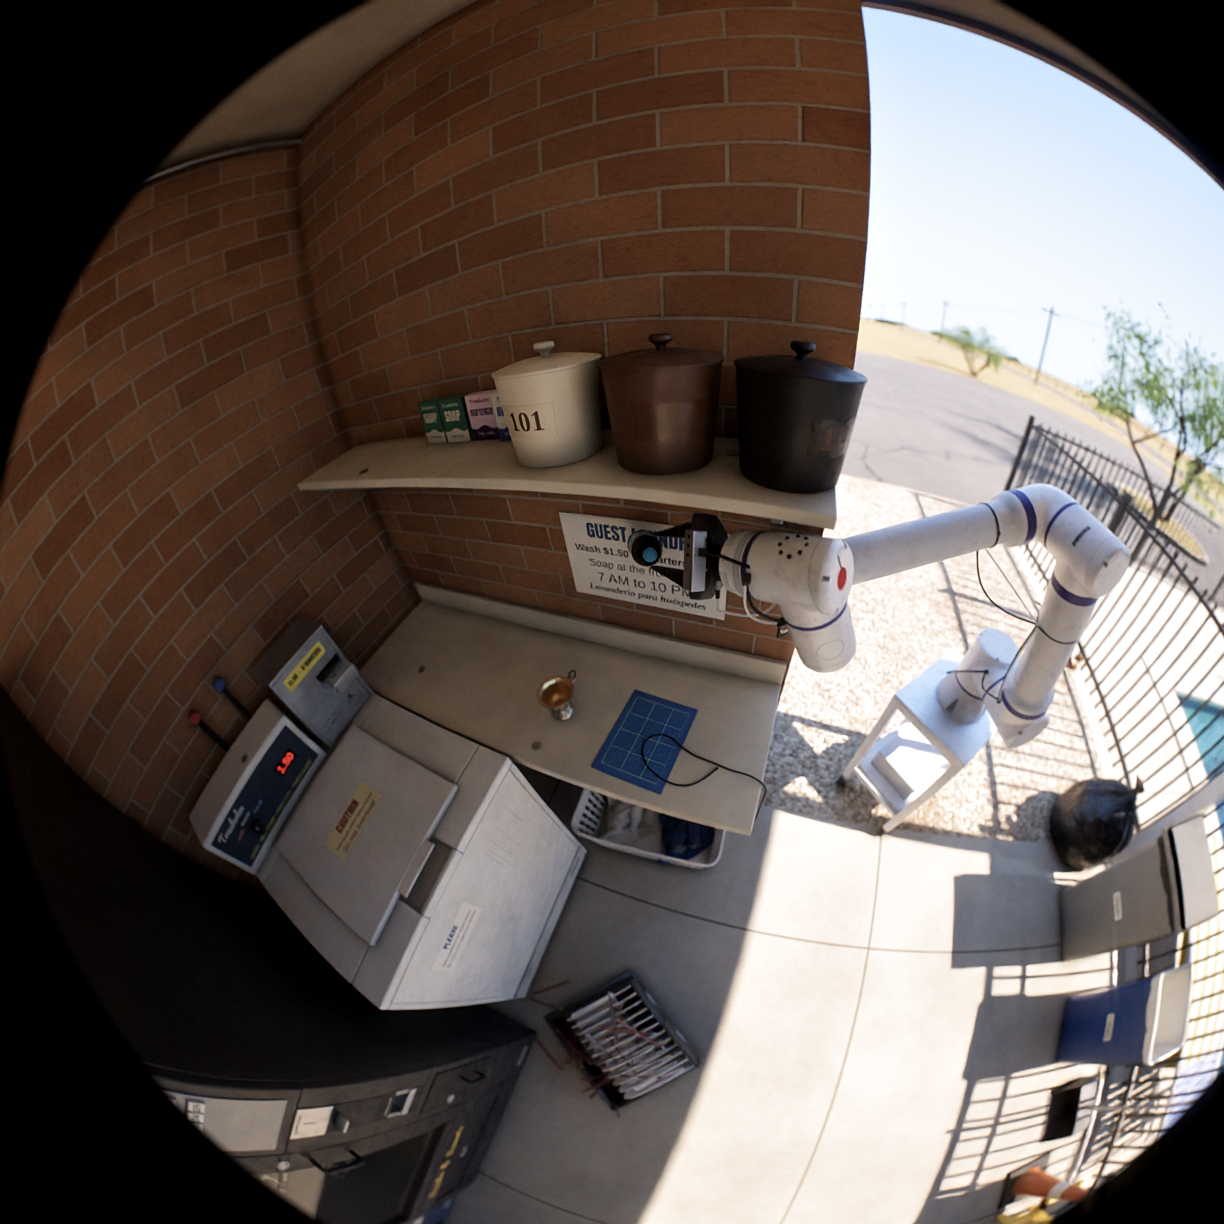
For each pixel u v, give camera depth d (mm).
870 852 1474
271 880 540
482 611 1236
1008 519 583
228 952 266
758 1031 986
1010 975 935
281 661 692
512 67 184
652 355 443
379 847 660
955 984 985
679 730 951
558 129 303
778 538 515
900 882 1358
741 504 484
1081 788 1270
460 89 204
